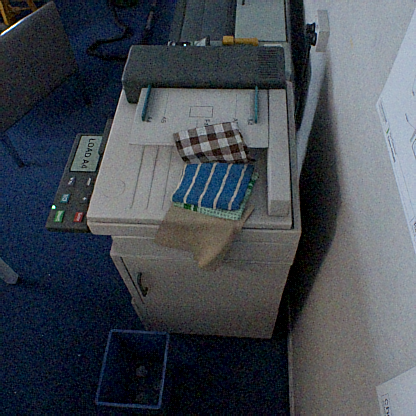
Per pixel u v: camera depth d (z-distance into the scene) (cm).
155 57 121.4
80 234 221.9
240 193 100.4
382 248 71.2
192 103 113.7
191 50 122.6
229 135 105.3
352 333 87.4
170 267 123.6
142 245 112.9
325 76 126.2
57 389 177.8
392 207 67.2
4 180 245.6
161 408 147.5
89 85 292.1
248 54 120.4
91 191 114.3
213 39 192.1
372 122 79.1
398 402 60.9
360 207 84.9
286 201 94.0
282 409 169.8
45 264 212.5
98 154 121.9
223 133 105.8
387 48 72.3
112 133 117.9
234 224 99.1
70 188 115.2
